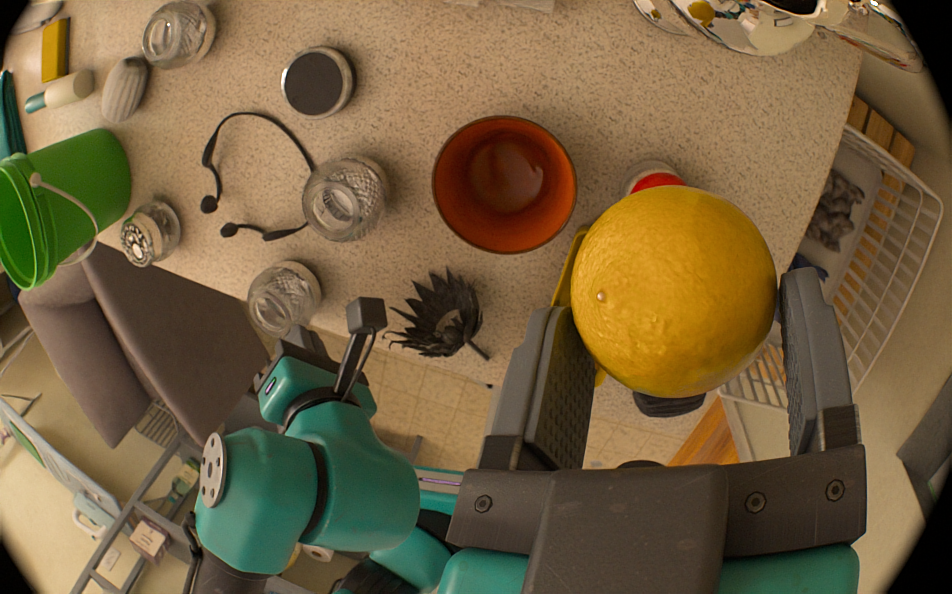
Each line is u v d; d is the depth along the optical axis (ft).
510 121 1.233
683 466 0.218
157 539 3.967
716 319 0.344
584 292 0.422
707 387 0.391
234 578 0.836
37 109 1.525
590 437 5.856
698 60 1.169
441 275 1.688
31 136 1.729
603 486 0.232
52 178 1.257
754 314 0.351
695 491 0.202
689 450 5.686
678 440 5.651
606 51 1.225
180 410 3.523
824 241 2.647
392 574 2.564
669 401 1.567
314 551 5.097
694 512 0.195
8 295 6.827
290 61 1.318
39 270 1.277
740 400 2.630
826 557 0.178
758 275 0.352
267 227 1.724
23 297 3.477
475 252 1.622
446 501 2.752
